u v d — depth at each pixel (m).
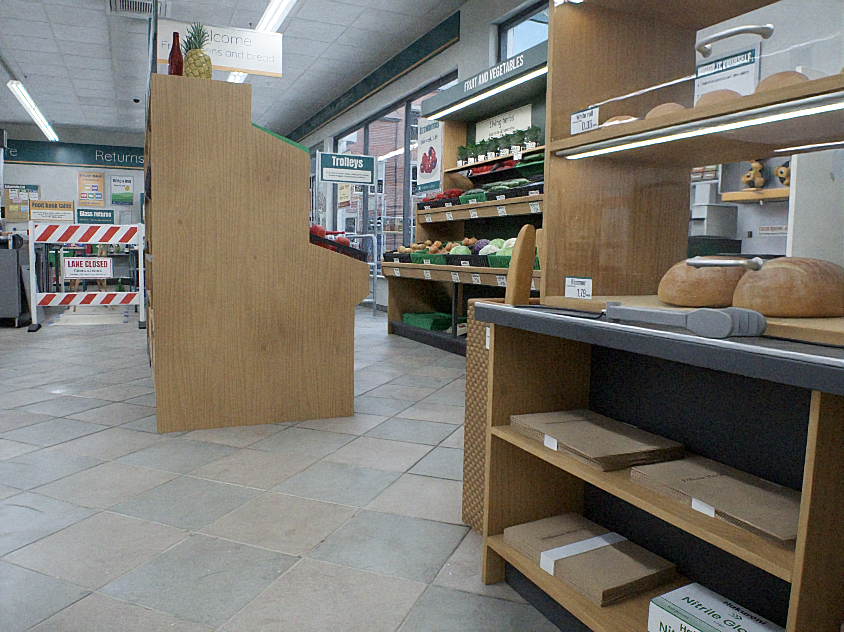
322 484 2.024
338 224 10.479
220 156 2.533
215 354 2.602
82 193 12.593
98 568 1.435
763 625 0.941
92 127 12.278
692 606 0.998
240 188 2.579
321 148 11.162
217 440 2.465
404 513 1.810
